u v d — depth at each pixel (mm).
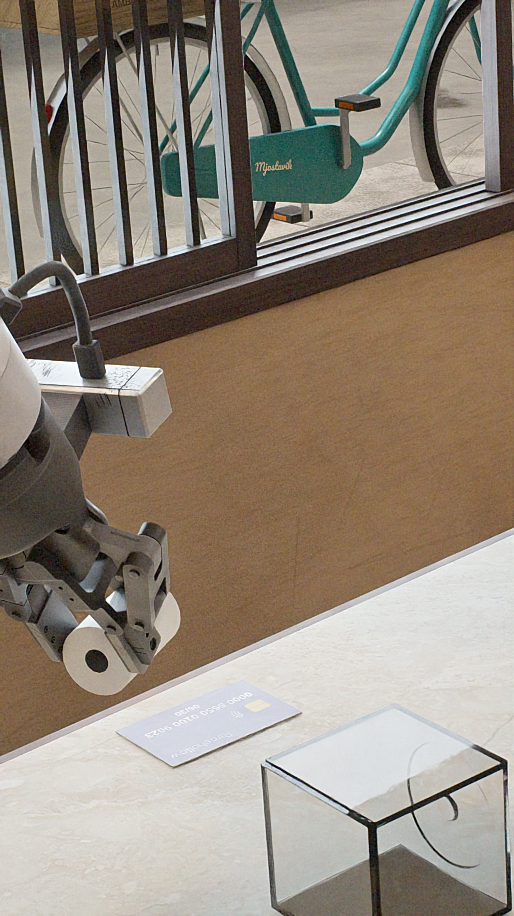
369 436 2810
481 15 2846
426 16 8767
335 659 1189
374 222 2805
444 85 7348
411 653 1190
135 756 1099
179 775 1076
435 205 2875
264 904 959
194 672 1189
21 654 2497
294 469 2730
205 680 1176
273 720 1123
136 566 934
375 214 2852
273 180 4842
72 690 2563
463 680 1154
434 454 2905
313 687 1158
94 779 1079
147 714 1142
